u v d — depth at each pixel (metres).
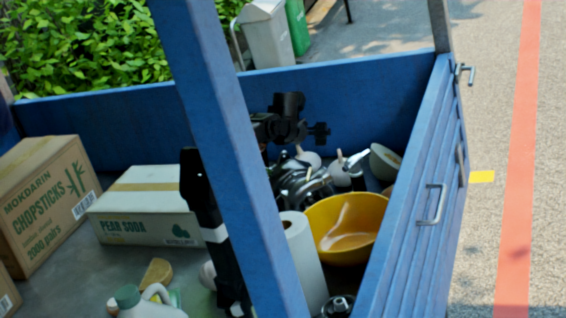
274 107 1.676
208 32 0.653
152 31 5.019
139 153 2.513
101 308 1.858
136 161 2.538
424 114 1.635
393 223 1.282
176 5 0.628
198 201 1.473
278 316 0.795
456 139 1.880
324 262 1.689
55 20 4.610
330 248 1.796
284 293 0.778
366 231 1.814
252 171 0.721
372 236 1.791
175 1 0.626
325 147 2.243
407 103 2.070
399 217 1.296
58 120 2.557
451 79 1.876
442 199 1.453
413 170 1.429
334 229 1.841
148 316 1.387
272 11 5.061
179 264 1.945
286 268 0.787
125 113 2.437
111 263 2.044
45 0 4.404
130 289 1.382
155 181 2.148
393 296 1.182
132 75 5.106
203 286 1.824
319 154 2.265
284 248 0.785
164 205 1.995
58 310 1.903
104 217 2.076
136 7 5.075
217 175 0.716
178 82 0.671
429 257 1.471
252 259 0.762
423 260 1.452
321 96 2.151
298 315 0.811
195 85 0.667
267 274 0.766
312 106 2.180
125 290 1.384
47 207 2.171
